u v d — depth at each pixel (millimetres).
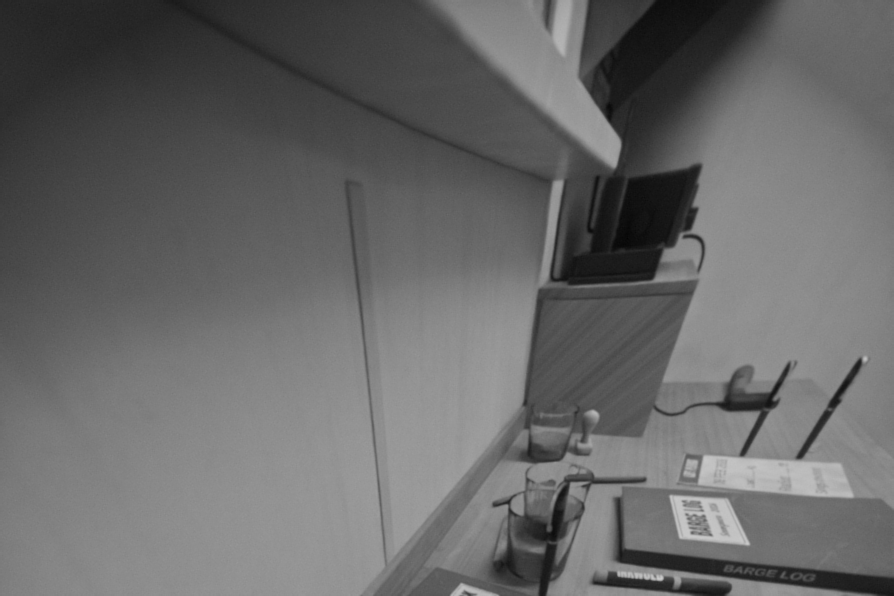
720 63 1081
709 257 1206
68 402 192
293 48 243
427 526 575
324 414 338
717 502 680
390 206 375
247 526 287
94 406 200
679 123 1127
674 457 890
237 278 252
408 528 542
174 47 217
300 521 335
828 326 1212
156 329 217
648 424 1058
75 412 194
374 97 309
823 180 1111
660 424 1054
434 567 586
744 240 1178
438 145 431
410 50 235
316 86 289
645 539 599
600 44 803
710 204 1166
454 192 478
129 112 203
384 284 384
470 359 627
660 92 1117
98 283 196
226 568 278
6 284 174
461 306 555
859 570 536
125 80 201
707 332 1275
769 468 818
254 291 263
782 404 1113
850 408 1280
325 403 336
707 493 706
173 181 218
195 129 226
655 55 1064
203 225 232
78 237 190
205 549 261
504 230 646
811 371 1261
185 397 233
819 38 1041
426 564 592
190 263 228
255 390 273
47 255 183
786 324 1228
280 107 267
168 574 243
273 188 267
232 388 258
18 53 175
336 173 312
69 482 196
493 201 584
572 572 576
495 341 722
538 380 995
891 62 1035
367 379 385
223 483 263
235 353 256
